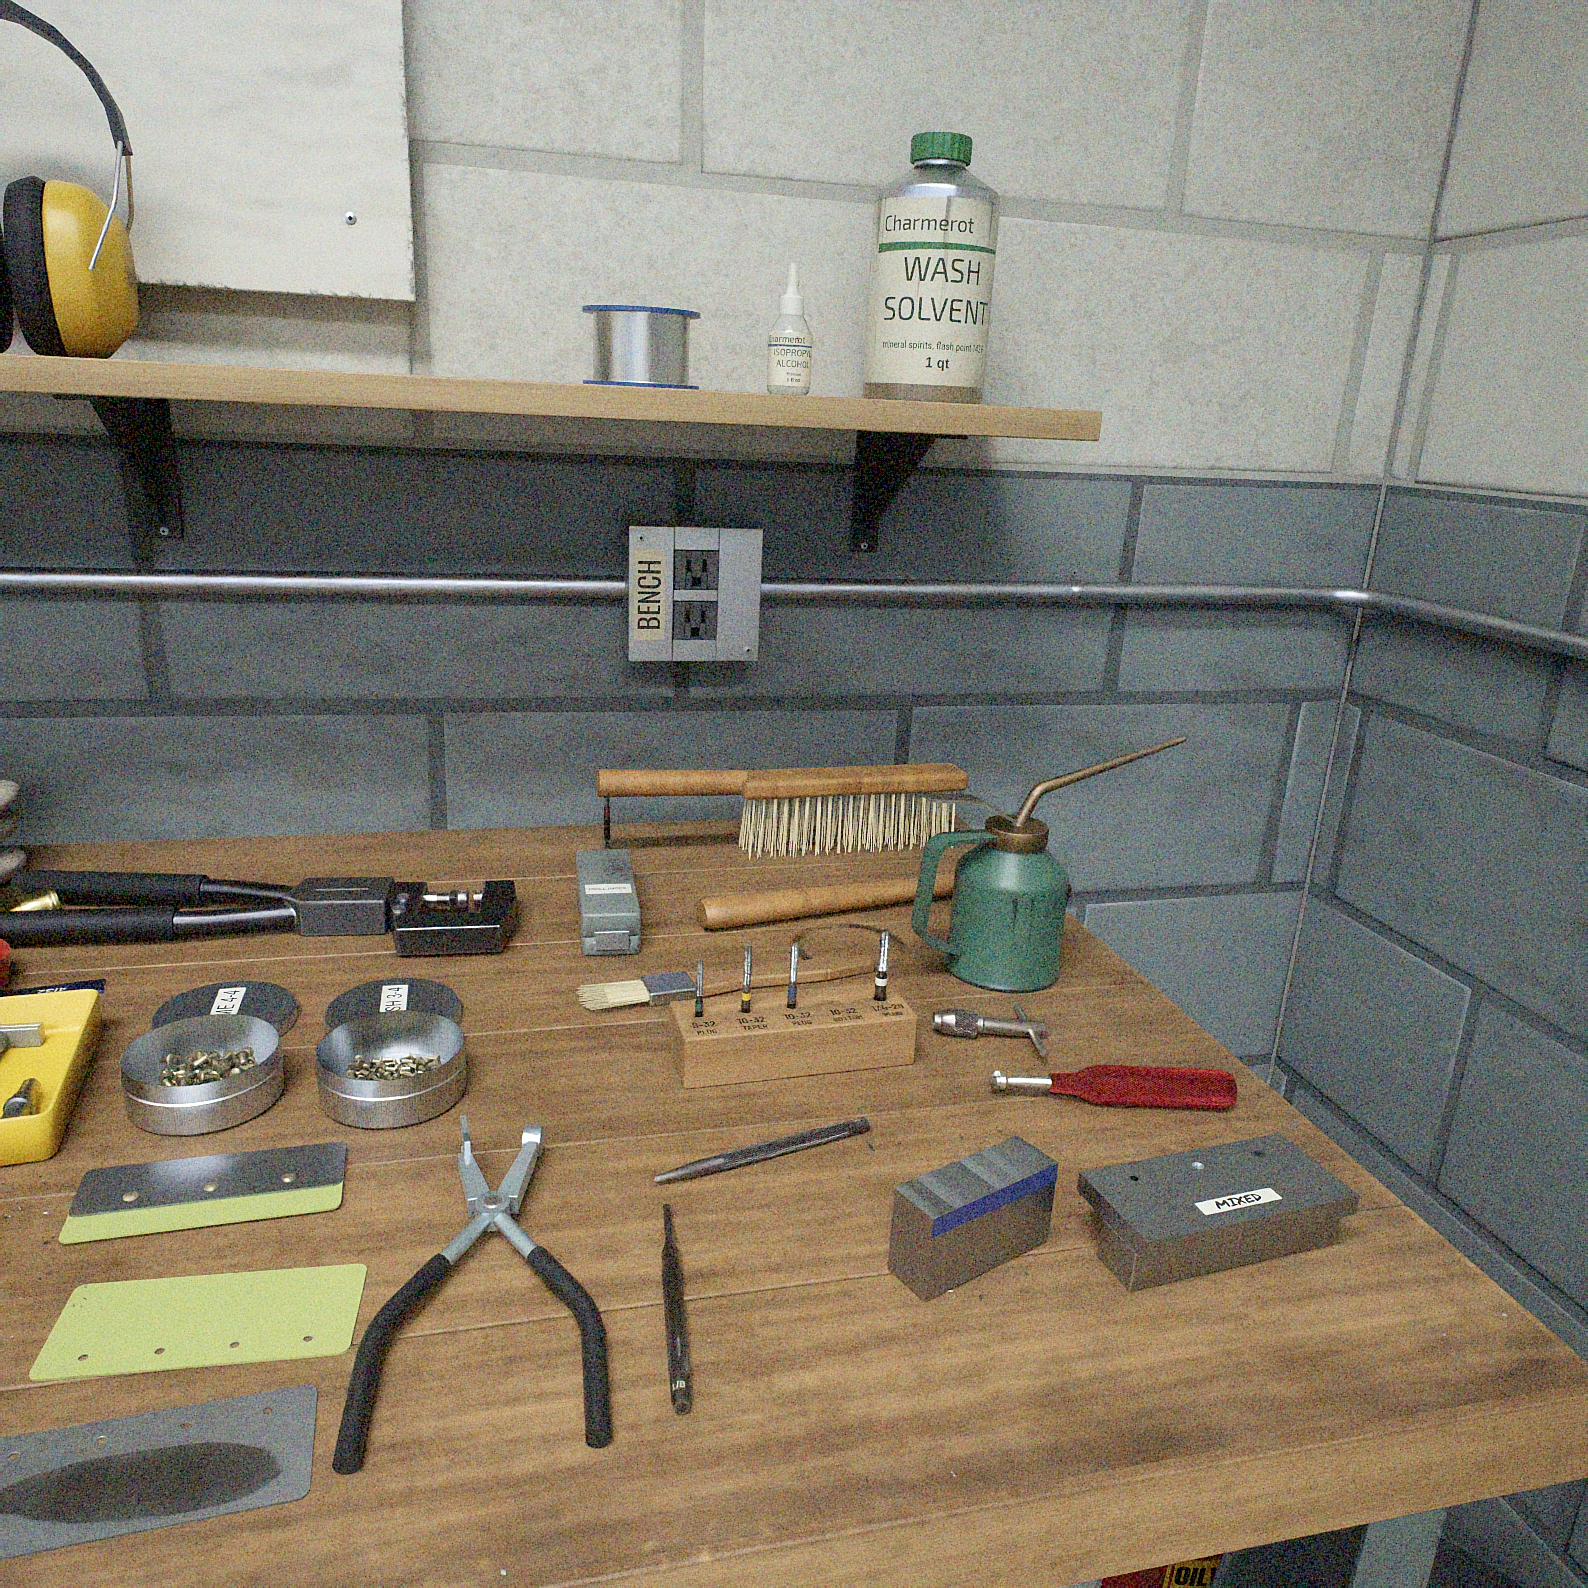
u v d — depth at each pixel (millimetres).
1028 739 1121
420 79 844
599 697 1012
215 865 904
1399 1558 520
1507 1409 458
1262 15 968
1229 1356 477
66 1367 442
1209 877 1220
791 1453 423
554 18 852
